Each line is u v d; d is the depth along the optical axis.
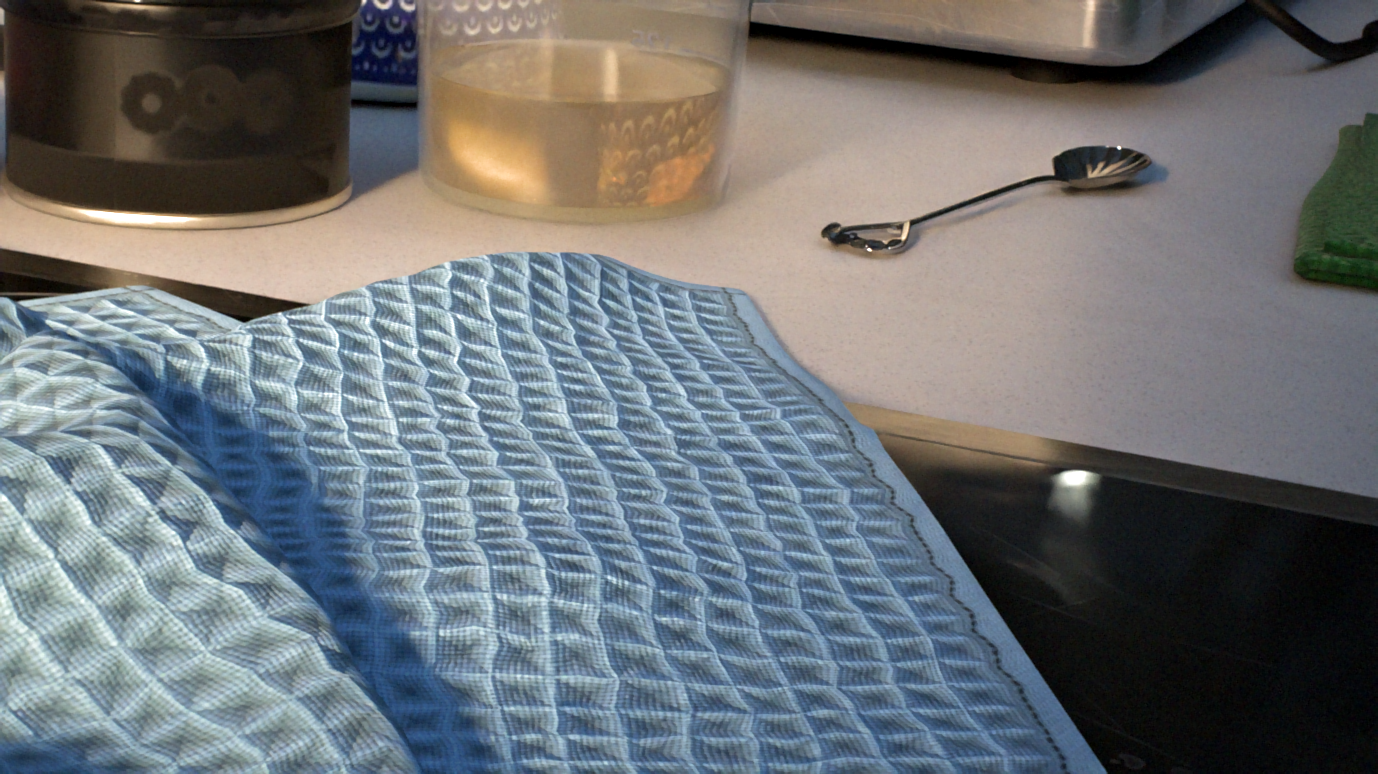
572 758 0.376
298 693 0.355
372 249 0.646
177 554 0.378
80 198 0.654
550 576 0.417
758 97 0.838
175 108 0.645
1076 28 0.847
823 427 0.513
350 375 0.509
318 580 0.410
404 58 0.791
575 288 0.580
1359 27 1.021
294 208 0.665
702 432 0.510
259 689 0.358
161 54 0.641
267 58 0.650
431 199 0.695
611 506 0.460
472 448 0.483
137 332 0.553
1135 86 0.888
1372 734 0.405
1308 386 0.581
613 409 0.516
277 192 0.661
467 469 0.472
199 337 0.552
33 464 0.384
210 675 0.362
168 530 0.381
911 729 0.391
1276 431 0.550
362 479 0.465
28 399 0.424
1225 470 0.516
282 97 0.655
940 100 0.849
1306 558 0.474
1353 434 0.551
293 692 0.356
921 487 0.498
